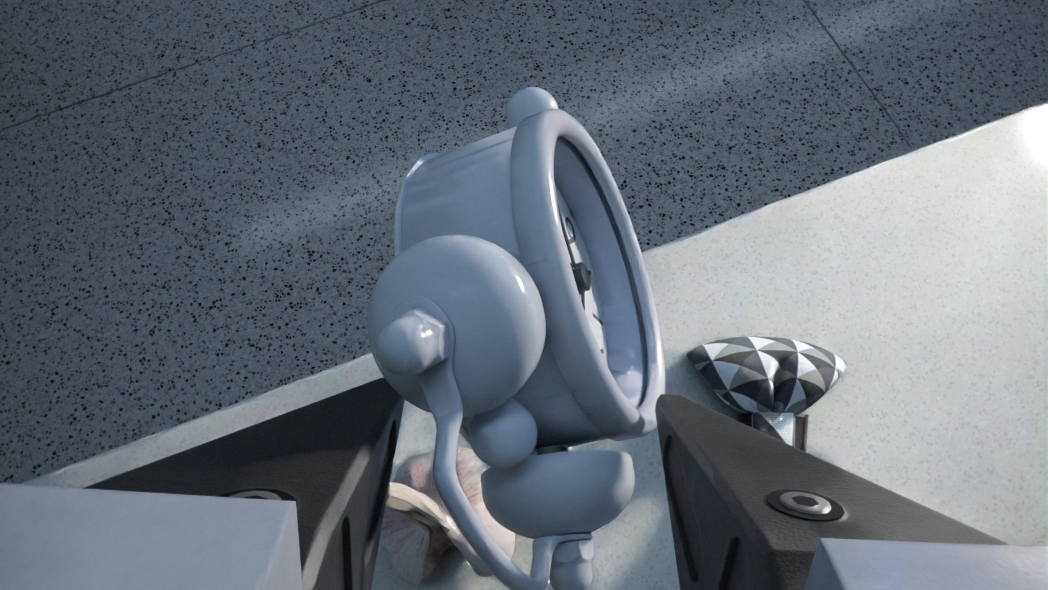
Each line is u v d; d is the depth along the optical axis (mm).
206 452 86
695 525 99
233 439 91
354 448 91
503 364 100
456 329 98
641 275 157
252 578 51
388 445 113
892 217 386
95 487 75
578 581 119
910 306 366
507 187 114
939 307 364
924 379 350
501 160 118
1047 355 351
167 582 50
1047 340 354
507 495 118
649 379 145
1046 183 388
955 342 357
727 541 83
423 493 306
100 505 56
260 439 92
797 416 338
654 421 131
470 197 117
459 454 315
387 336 91
